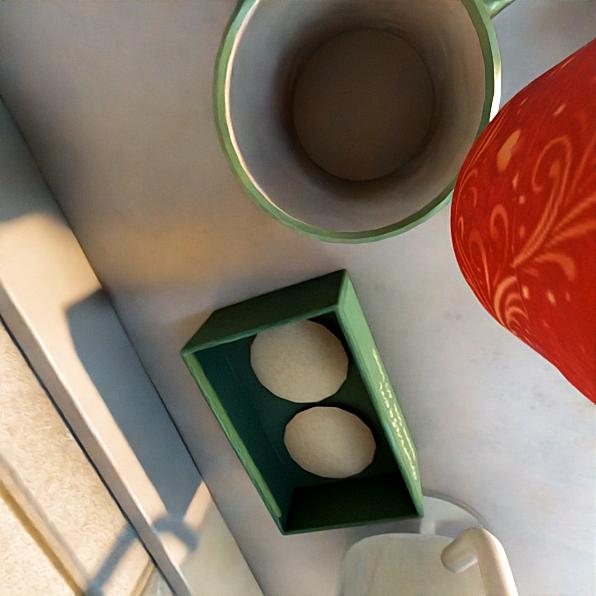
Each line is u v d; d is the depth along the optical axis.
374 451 0.258
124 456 0.252
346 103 0.196
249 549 0.346
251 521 0.332
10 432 0.207
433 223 0.217
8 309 0.210
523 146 0.050
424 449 0.276
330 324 0.233
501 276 0.056
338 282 0.217
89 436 0.237
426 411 0.264
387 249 0.227
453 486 0.284
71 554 0.222
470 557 0.217
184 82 0.211
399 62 0.186
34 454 0.216
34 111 0.229
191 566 0.286
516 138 0.053
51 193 0.245
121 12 0.203
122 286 0.265
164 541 0.267
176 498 0.287
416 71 0.187
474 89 0.121
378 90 0.192
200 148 0.222
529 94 0.057
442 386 0.255
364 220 0.142
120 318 0.275
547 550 0.292
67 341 0.232
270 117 0.167
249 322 0.214
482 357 0.243
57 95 0.224
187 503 0.297
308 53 0.184
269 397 0.260
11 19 0.212
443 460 0.277
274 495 0.259
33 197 0.233
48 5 0.207
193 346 0.214
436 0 0.118
